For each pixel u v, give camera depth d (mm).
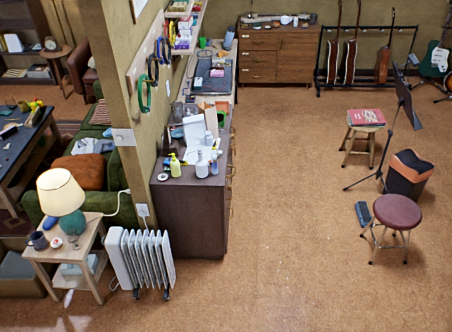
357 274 2855
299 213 3310
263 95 4744
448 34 4630
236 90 4491
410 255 2968
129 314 2663
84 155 3052
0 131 3515
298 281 2823
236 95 4535
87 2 1634
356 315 2620
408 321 2580
